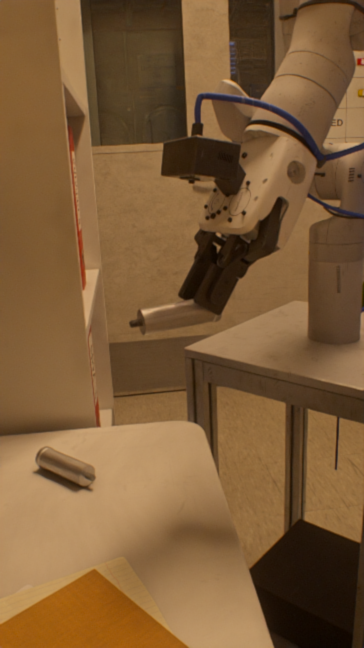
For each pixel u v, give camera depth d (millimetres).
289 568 1119
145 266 2474
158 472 640
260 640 403
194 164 456
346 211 852
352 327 923
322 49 498
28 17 630
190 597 449
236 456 2048
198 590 456
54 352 746
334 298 906
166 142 502
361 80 2517
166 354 2601
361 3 505
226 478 1907
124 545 517
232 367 888
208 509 566
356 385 756
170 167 494
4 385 751
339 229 869
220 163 467
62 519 560
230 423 2311
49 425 774
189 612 433
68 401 767
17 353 741
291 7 748
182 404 2519
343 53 501
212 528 535
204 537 523
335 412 783
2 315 724
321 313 924
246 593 450
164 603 444
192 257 2493
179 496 591
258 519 1676
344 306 908
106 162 2328
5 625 421
